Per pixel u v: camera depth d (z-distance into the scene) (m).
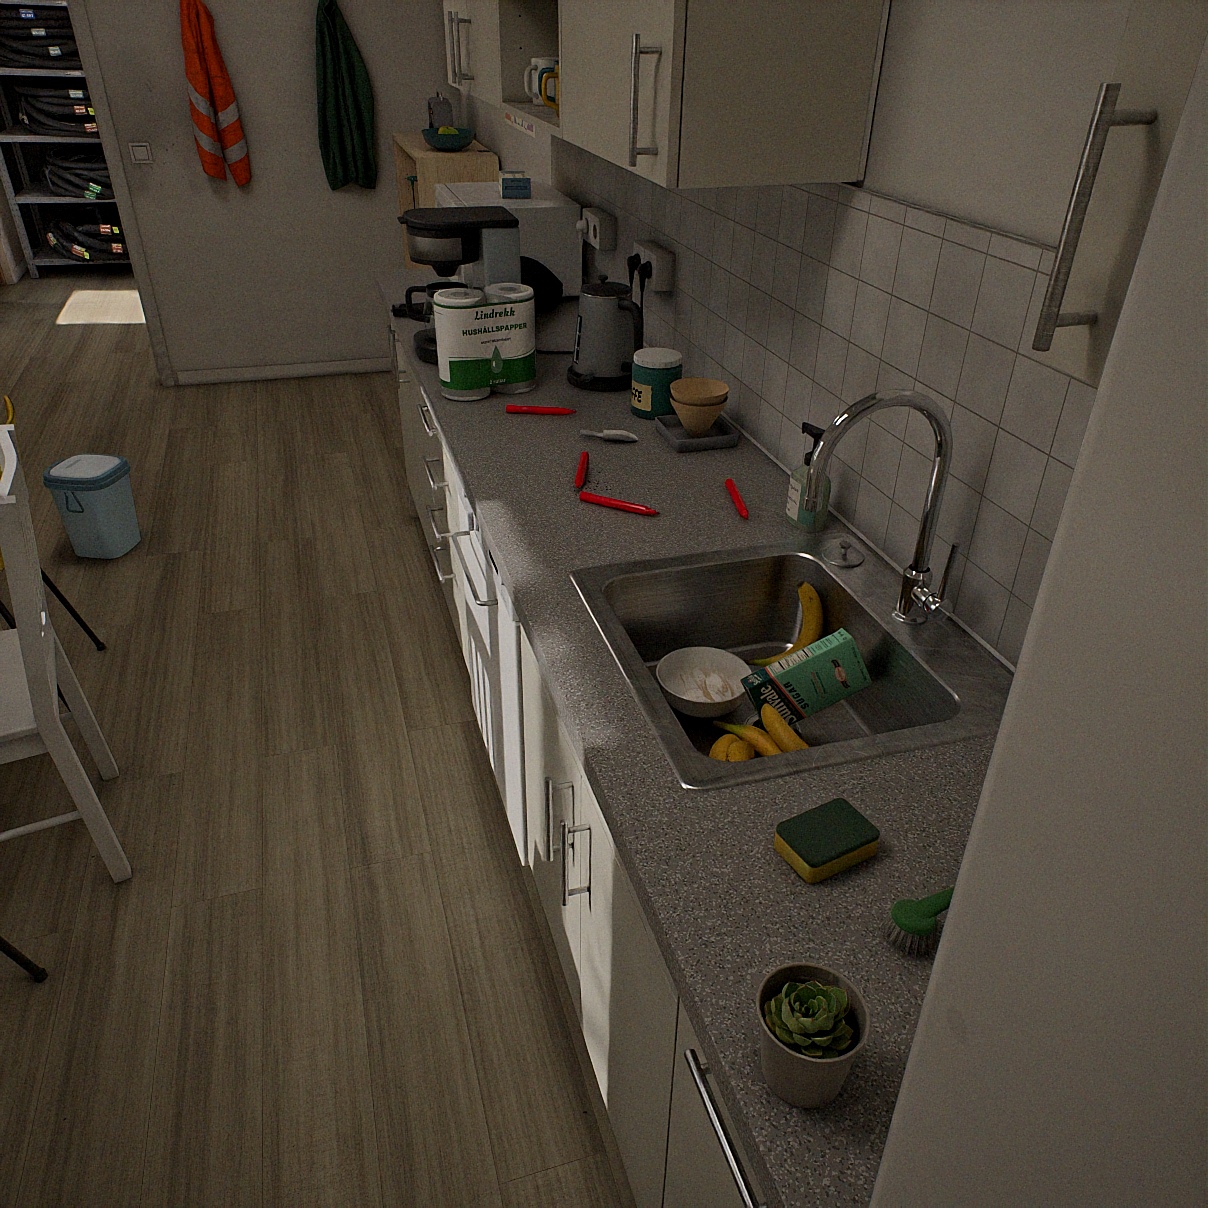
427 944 2.046
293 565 3.396
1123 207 0.676
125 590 3.235
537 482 1.853
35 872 2.203
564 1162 1.674
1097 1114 0.305
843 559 1.594
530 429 2.083
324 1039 1.860
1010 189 1.245
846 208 1.590
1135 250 0.671
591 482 1.858
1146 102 0.649
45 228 6.552
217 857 2.244
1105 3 1.077
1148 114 0.641
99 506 3.299
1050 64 1.159
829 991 0.796
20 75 6.545
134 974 1.979
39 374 5.007
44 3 5.937
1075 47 1.122
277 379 5.036
